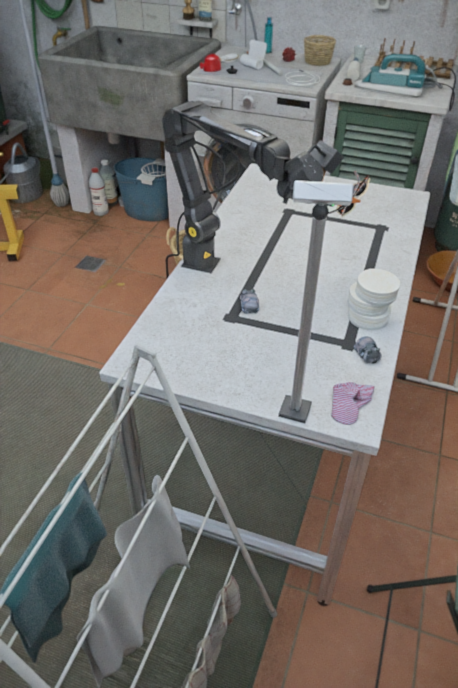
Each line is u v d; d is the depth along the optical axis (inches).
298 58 111.43
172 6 118.71
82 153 125.40
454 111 113.64
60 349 100.22
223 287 62.62
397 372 96.66
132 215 131.81
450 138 117.05
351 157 104.51
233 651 64.30
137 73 106.02
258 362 54.16
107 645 40.63
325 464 82.97
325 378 52.69
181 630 65.90
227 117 106.14
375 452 47.46
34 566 41.33
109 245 124.16
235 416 50.51
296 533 74.82
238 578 70.40
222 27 117.99
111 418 88.73
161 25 121.88
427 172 100.94
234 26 117.49
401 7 105.62
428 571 71.39
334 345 55.95
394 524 76.06
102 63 107.56
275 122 103.67
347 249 68.20
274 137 51.39
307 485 80.17
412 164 101.02
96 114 114.31
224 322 58.35
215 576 70.57
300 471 81.86
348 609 67.92
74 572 52.72
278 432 50.65
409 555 72.91
